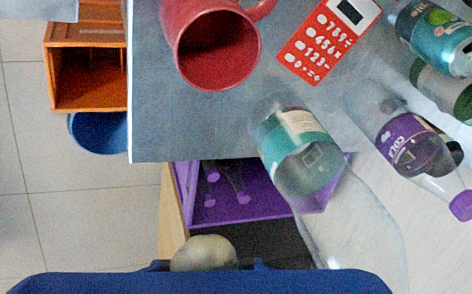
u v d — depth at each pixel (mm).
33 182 1522
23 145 1402
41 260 1829
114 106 1045
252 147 560
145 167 1643
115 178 1634
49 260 1845
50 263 1861
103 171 1591
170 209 1414
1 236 1654
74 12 416
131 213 1799
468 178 699
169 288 195
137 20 395
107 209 1738
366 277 208
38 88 1281
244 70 369
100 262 1965
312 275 211
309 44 470
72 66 1179
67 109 1003
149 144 502
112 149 1294
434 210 782
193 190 868
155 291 191
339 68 513
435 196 778
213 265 244
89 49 1236
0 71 1199
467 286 700
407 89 577
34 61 1218
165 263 256
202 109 491
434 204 782
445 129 670
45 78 1266
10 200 1544
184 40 420
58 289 190
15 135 1365
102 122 1381
